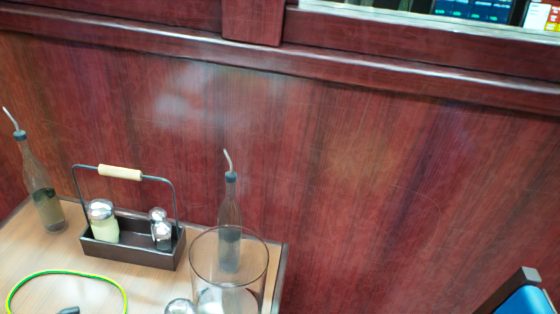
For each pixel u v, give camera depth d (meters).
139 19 0.690
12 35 0.740
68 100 0.810
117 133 0.837
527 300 0.575
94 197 0.991
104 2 0.684
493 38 0.585
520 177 0.692
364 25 0.613
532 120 0.624
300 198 0.839
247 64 0.665
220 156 0.814
